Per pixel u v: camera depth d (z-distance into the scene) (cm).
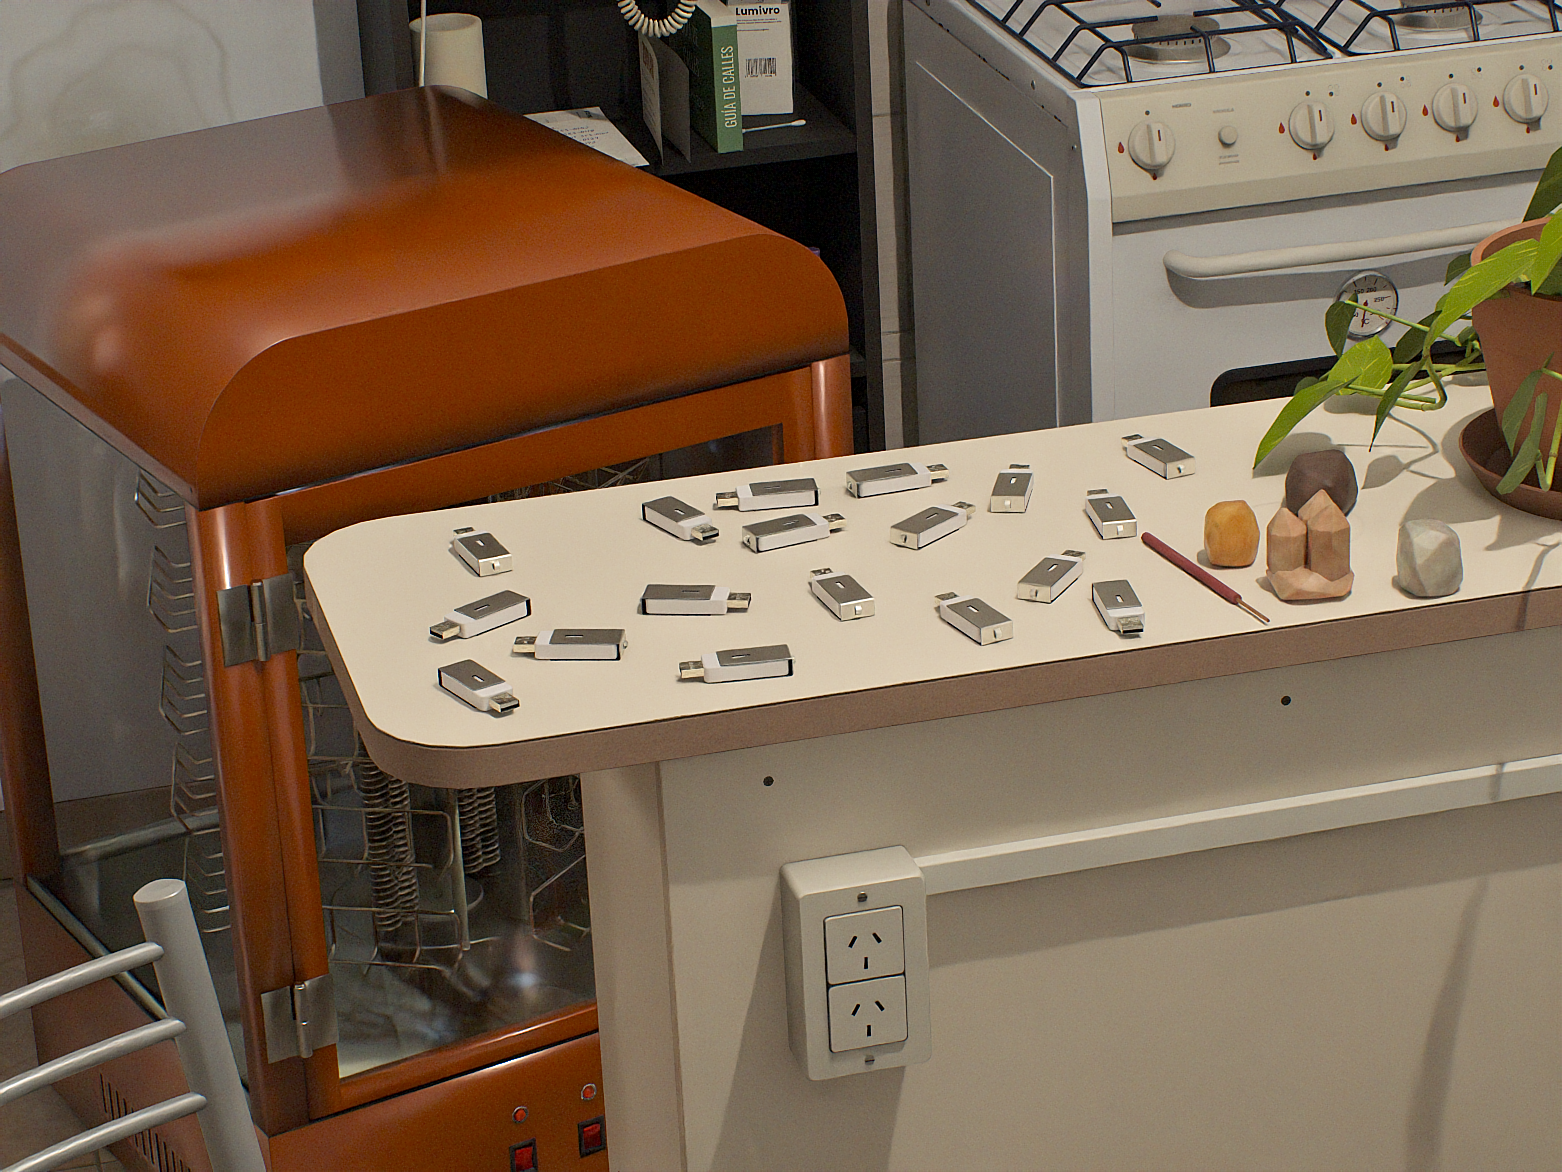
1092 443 249.6
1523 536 232.2
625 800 229.1
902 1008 222.3
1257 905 230.4
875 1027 222.3
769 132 376.5
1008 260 361.2
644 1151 239.6
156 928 209.3
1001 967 227.6
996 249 364.4
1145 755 225.0
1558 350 229.7
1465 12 353.6
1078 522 237.6
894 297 403.6
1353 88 341.5
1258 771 227.3
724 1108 226.3
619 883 234.9
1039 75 345.1
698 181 393.3
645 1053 234.5
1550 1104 240.8
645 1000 232.0
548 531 240.3
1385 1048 236.3
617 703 216.6
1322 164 341.2
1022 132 352.2
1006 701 219.2
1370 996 234.7
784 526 236.3
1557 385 231.1
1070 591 227.9
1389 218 346.5
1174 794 226.4
